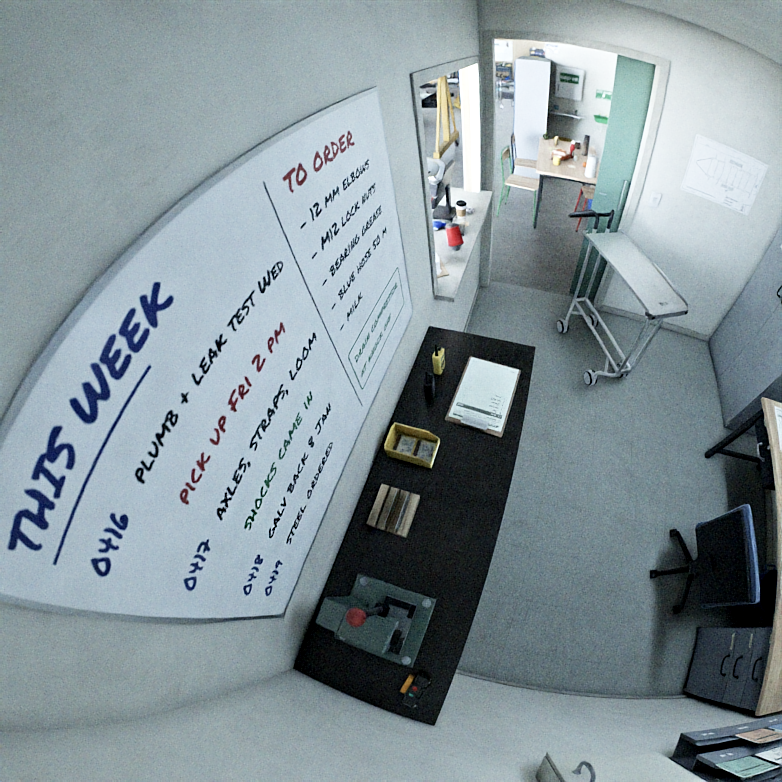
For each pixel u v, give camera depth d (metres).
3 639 0.109
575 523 1.798
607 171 1.775
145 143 0.230
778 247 1.294
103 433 0.270
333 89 0.481
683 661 1.172
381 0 0.461
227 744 0.335
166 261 0.309
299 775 0.329
